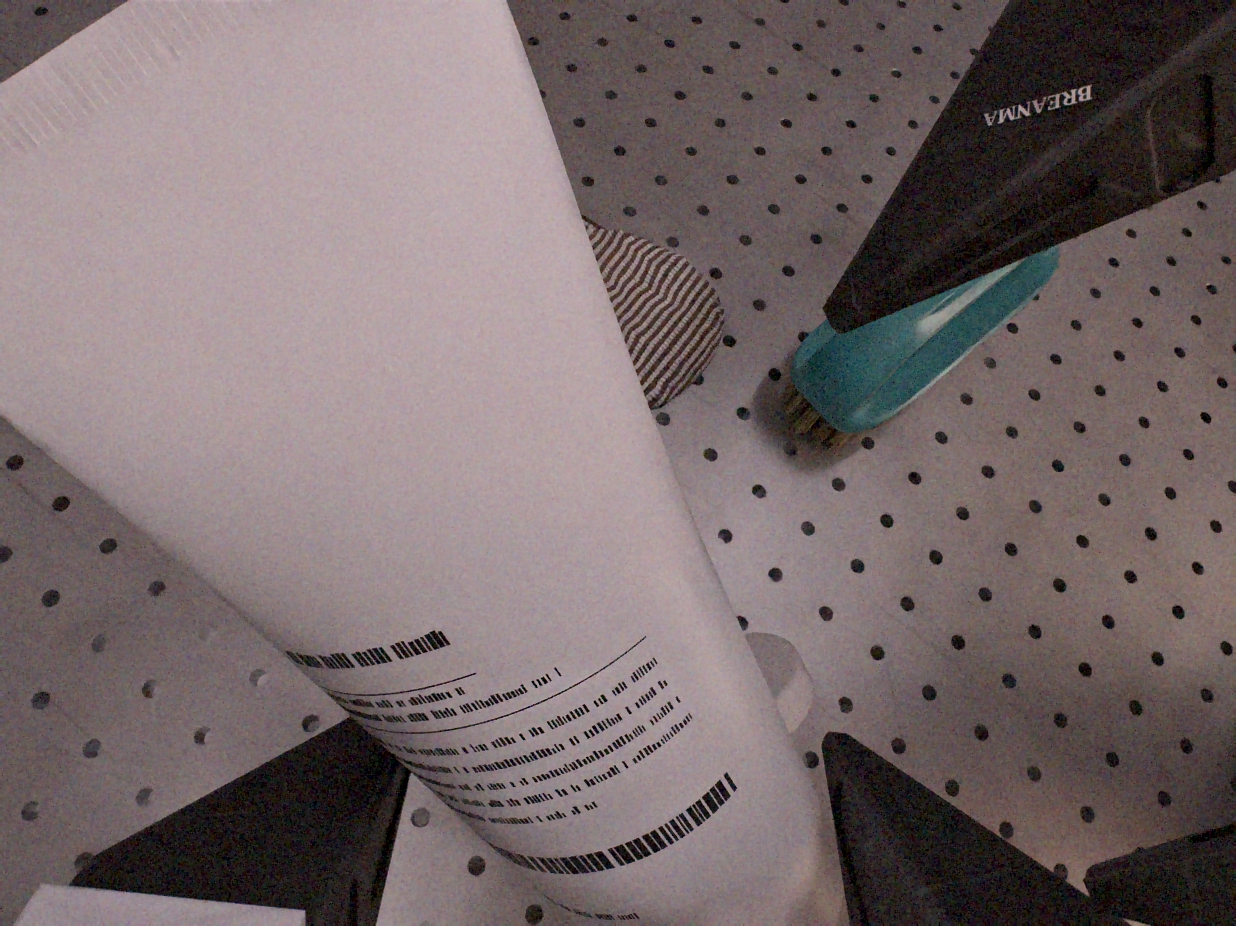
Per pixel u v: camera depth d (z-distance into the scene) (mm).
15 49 389
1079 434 397
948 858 109
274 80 71
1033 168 100
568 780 104
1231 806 341
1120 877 87
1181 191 112
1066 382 407
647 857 112
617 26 450
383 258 75
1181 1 89
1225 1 86
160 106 73
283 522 87
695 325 377
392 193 73
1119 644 360
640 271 383
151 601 308
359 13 69
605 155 416
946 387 395
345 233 74
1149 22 91
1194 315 437
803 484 366
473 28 68
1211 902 80
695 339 375
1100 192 106
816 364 327
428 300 76
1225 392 420
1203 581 378
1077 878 321
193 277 78
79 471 90
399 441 82
